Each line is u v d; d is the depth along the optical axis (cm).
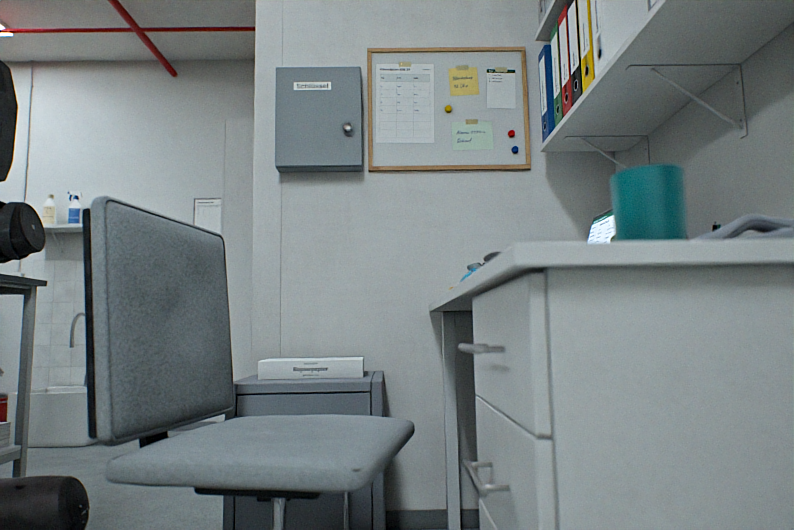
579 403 58.8
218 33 374.2
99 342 91.2
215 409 121.1
